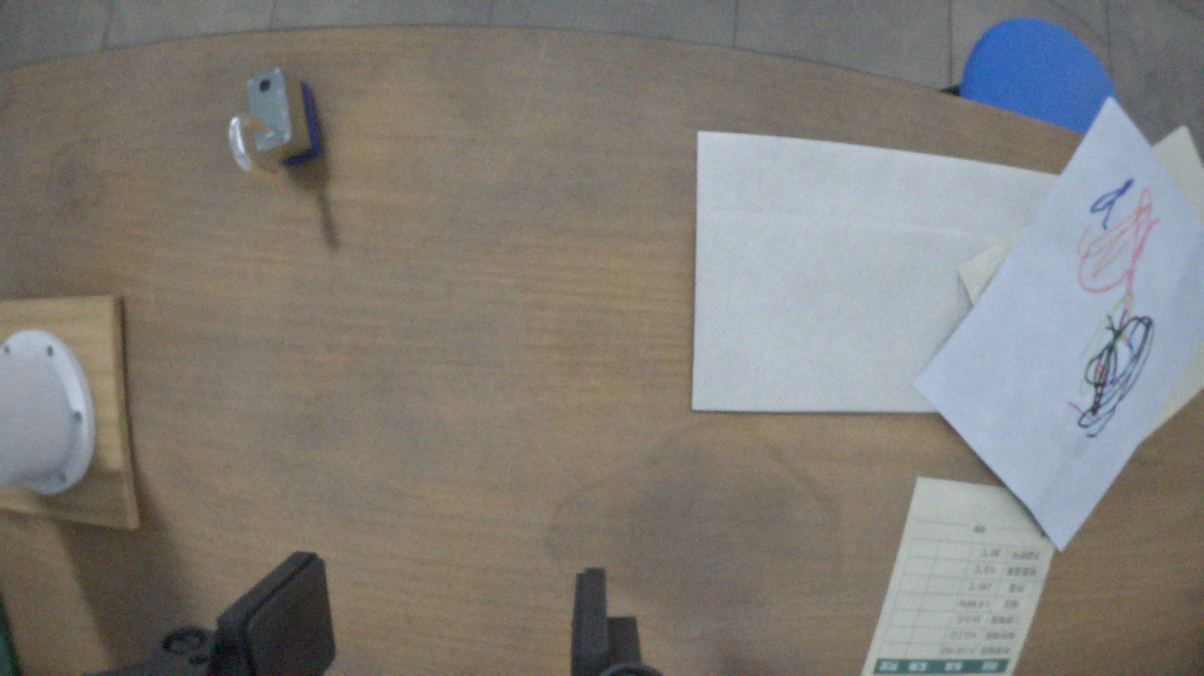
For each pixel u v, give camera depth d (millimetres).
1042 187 364
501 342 366
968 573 396
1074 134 361
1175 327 375
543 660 393
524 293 363
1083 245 366
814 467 382
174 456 368
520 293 363
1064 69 663
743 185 359
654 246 363
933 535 391
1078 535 398
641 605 390
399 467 374
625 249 362
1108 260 369
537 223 359
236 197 349
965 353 371
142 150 342
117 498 359
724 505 383
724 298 365
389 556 380
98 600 379
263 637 107
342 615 385
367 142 349
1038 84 666
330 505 375
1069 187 364
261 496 373
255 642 103
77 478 350
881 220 364
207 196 348
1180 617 415
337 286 359
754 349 370
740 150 356
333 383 366
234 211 350
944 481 386
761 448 379
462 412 371
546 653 392
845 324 370
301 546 378
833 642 399
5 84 326
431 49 343
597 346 369
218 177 347
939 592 397
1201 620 418
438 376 368
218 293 356
